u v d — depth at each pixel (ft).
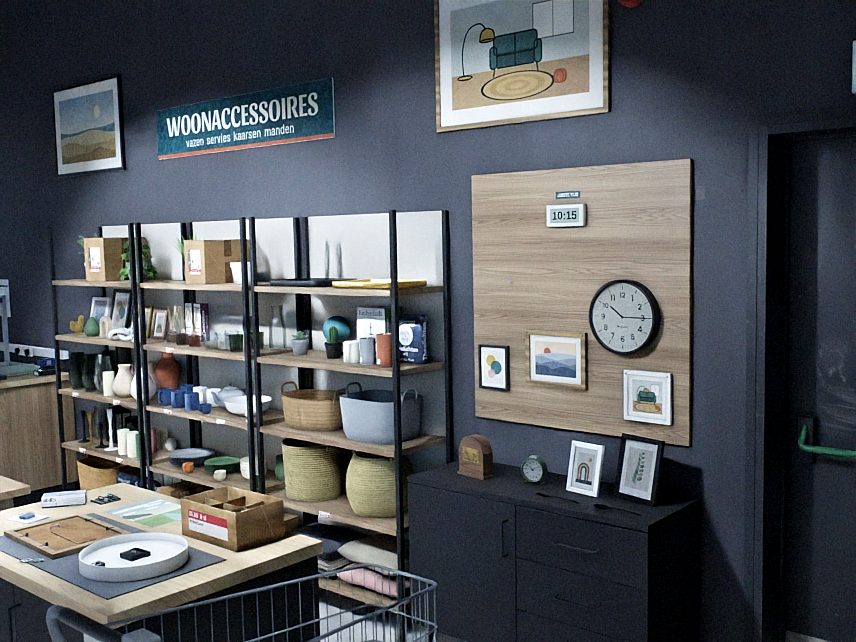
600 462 11.847
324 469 15.133
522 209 13.083
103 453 19.038
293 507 15.109
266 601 8.938
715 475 11.581
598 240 12.319
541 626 11.783
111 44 19.829
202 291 18.356
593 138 12.323
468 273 13.913
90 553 8.882
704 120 11.293
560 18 12.450
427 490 12.890
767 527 11.336
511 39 12.998
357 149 15.235
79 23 20.614
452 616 12.776
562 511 11.422
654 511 11.198
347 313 15.676
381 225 14.982
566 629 11.532
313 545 9.259
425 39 14.087
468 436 12.999
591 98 12.240
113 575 8.266
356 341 14.496
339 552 14.650
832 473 11.288
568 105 12.480
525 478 12.596
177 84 18.378
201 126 17.914
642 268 11.928
